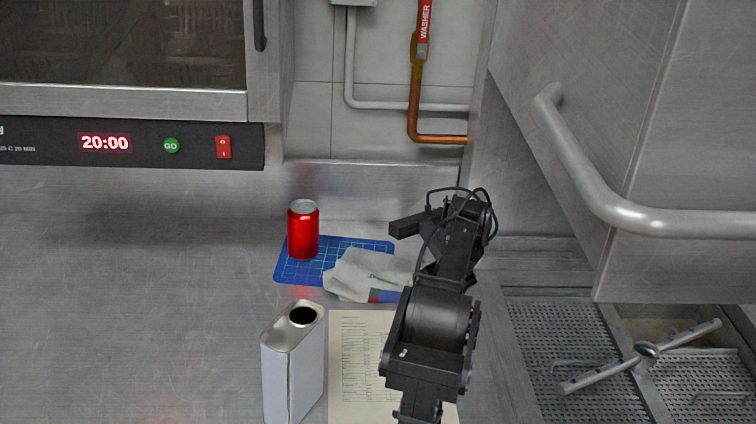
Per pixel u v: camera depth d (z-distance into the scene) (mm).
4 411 1037
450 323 675
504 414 1134
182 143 1033
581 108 789
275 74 971
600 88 736
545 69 921
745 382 1323
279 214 1517
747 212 619
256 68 965
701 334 1357
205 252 1403
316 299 1299
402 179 1483
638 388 1287
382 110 1433
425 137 1409
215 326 1220
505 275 1477
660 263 716
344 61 1368
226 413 1059
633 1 661
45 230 1434
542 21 938
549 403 1249
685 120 623
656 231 608
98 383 1094
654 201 671
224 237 1451
